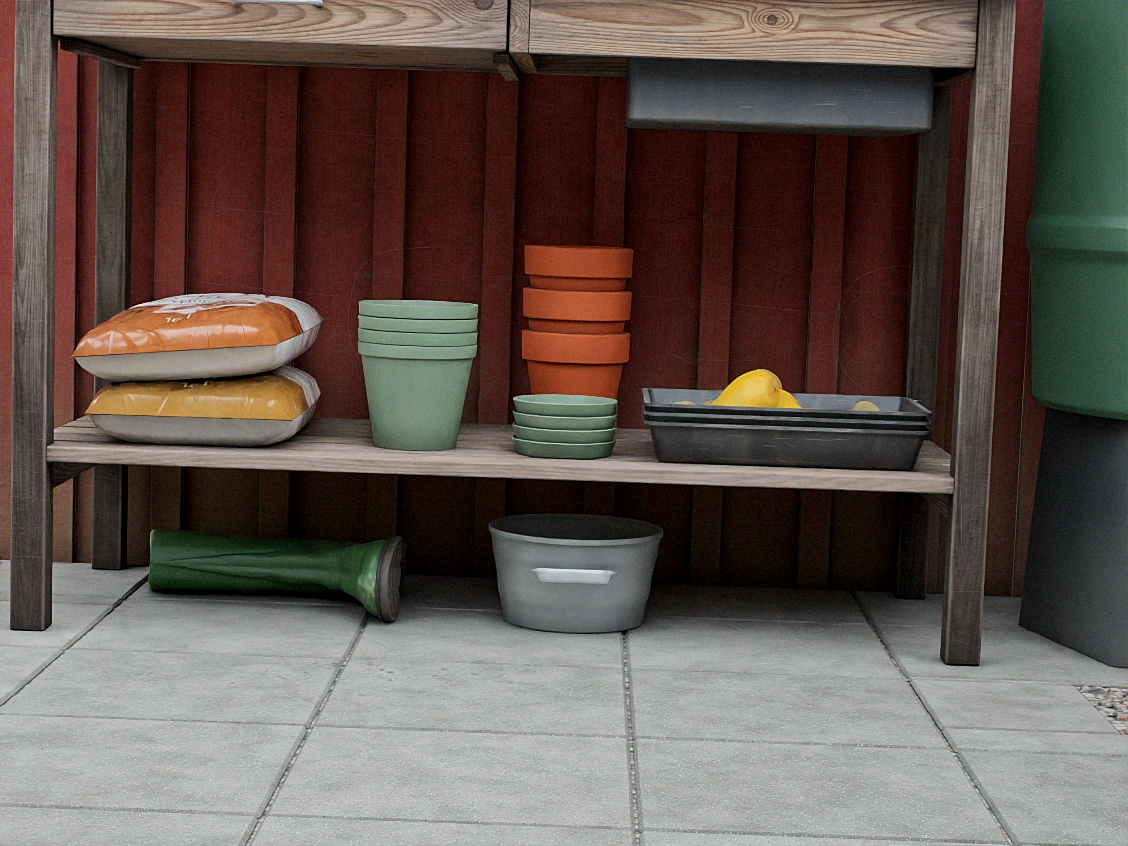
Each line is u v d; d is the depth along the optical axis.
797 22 2.758
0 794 2.091
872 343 3.340
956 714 2.557
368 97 3.314
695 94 2.833
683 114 2.836
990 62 2.750
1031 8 3.285
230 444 2.880
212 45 2.885
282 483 3.355
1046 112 2.944
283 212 3.312
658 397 3.066
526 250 3.110
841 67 2.826
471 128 3.316
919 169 3.226
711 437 2.858
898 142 3.308
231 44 2.851
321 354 3.355
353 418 3.365
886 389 3.347
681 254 3.331
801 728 2.462
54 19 2.765
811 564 3.355
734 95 2.832
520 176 3.322
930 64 2.761
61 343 3.338
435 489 3.374
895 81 2.827
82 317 3.355
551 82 3.307
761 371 2.916
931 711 2.577
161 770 2.196
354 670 2.680
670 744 2.371
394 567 2.982
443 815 2.073
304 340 3.043
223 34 2.763
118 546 3.303
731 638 2.959
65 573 3.268
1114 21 2.796
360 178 3.326
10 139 3.329
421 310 2.865
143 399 2.849
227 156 3.326
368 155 3.323
